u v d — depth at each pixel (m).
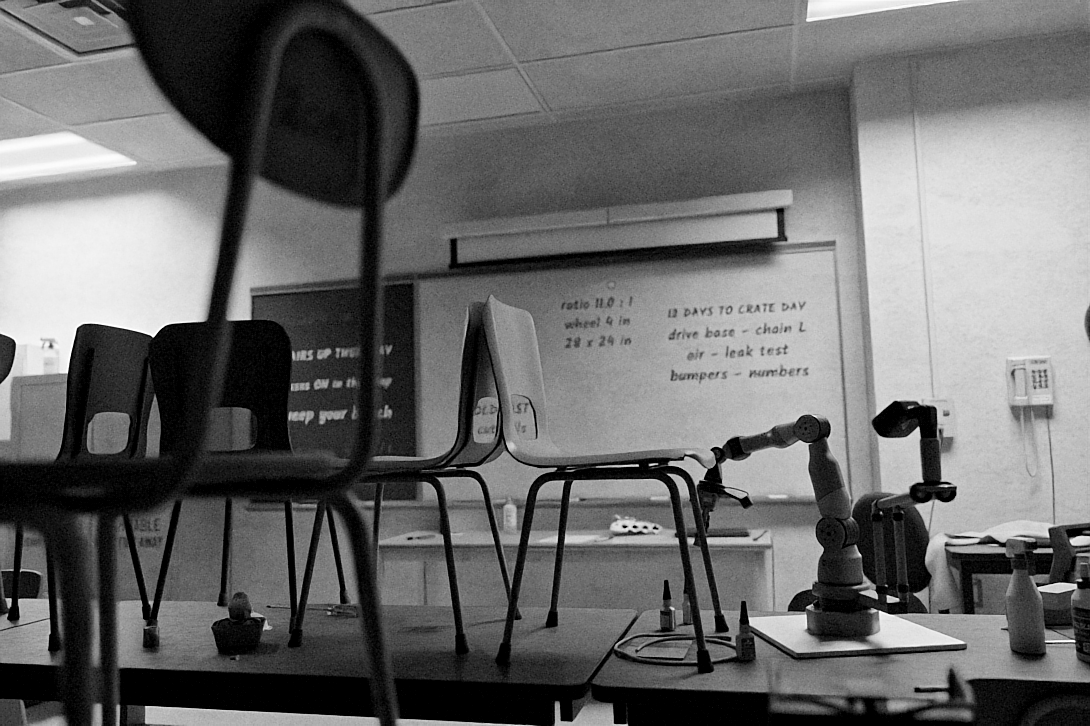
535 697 1.573
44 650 1.976
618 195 4.579
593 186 4.617
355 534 0.816
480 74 4.056
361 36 0.748
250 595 4.906
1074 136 3.789
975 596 3.688
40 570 4.715
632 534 4.174
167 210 5.261
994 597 3.713
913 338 3.880
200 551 4.681
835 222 4.296
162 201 5.276
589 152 4.638
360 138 0.756
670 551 3.783
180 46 0.586
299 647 1.930
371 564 0.817
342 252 4.948
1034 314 3.768
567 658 1.758
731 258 4.392
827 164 4.329
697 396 4.375
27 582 3.038
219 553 4.840
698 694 1.504
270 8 0.649
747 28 3.707
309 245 5.003
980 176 3.869
